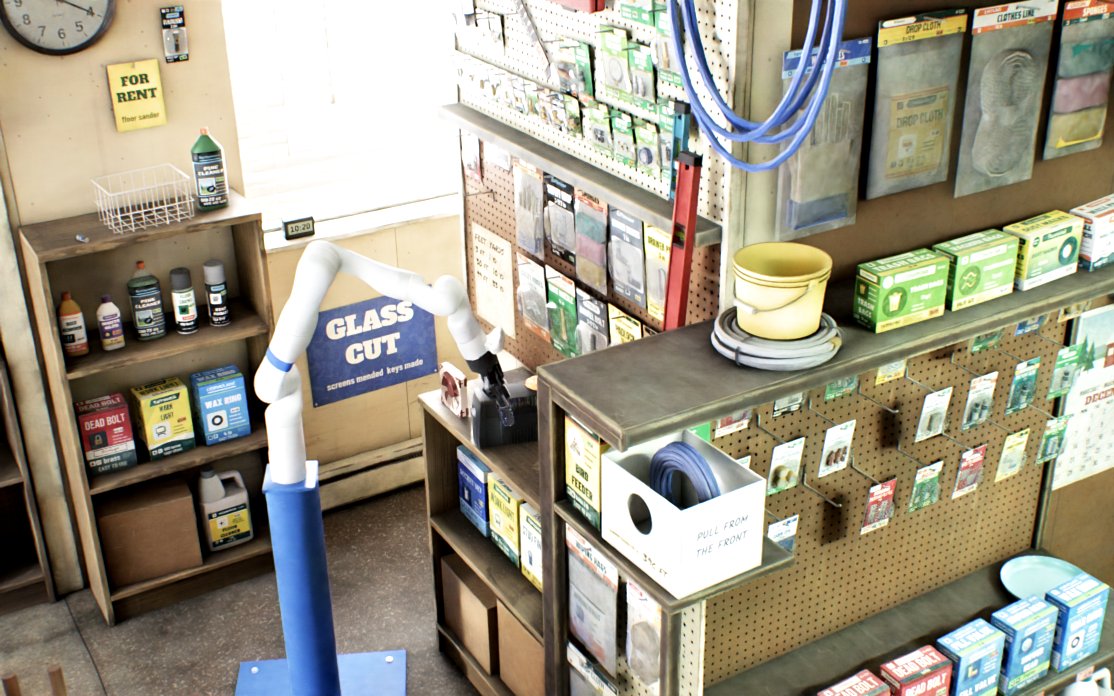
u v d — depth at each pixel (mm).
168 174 4142
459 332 3167
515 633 3664
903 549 3464
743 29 2646
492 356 3224
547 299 3642
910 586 3540
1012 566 3654
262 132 4402
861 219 3026
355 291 4631
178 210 3946
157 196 4086
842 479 3234
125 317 4240
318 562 3615
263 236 4071
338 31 4408
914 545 3482
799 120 2457
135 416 4382
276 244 4419
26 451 4219
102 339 4037
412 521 4828
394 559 4611
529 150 3380
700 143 2846
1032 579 3613
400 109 4626
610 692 2794
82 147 3978
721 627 3205
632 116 3054
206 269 4119
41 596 4418
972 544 3616
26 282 4040
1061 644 3237
